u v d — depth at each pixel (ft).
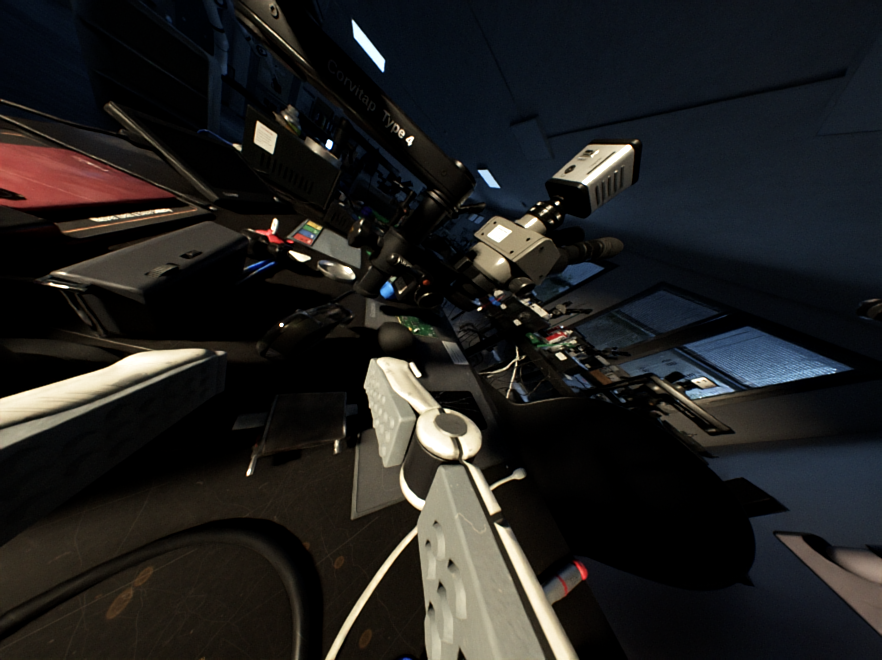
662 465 1.413
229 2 6.664
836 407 4.865
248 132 1.356
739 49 2.958
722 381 6.208
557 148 7.105
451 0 5.211
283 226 1.188
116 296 0.319
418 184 19.786
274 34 0.388
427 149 0.497
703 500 1.169
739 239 5.415
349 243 0.642
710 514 1.103
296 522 0.357
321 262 1.091
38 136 0.638
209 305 0.559
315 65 0.412
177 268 0.377
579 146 6.388
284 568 0.304
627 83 4.195
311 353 0.641
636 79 4.041
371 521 0.419
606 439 1.734
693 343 6.952
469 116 9.105
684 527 1.098
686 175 4.947
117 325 0.381
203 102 5.137
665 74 3.701
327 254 1.249
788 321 5.790
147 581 0.248
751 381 5.833
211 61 4.277
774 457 4.172
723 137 3.895
